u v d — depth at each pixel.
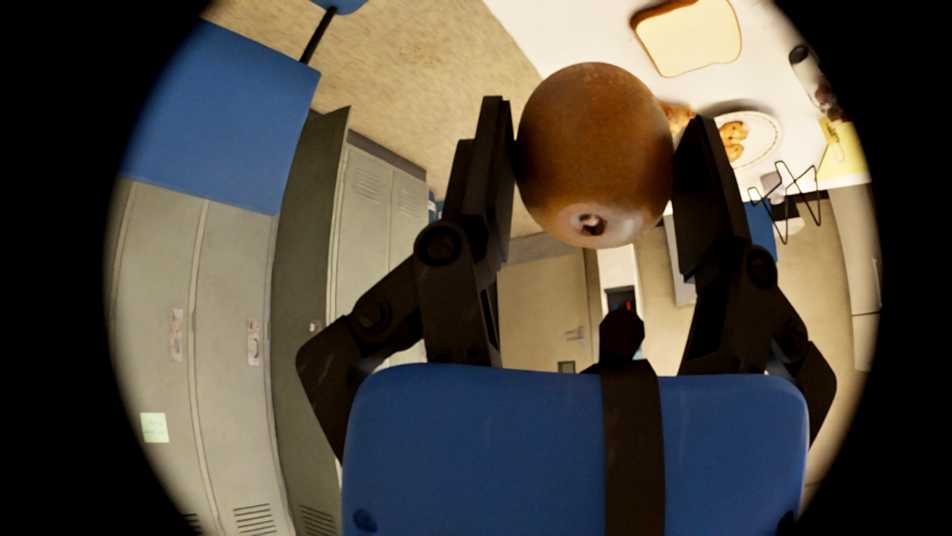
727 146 0.421
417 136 1.598
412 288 0.075
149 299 0.603
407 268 0.077
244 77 0.322
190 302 0.739
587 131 0.072
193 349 0.723
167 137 0.244
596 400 0.050
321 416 0.069
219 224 0.856
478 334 0.064
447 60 1.101
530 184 0.085
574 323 2.878
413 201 1.782
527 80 1.236
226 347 0.833
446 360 0.063
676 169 0.091
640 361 0.055
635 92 0.075
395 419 0.053
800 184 0.518
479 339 0.063
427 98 1.317
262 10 0.656
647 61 0.291
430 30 0.941
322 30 0.412
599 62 0.085
